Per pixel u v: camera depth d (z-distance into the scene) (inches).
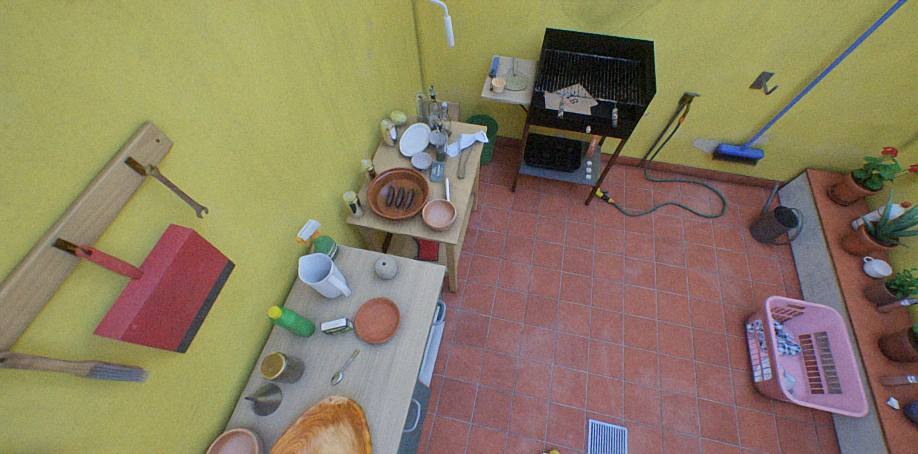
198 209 30.23
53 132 21.05
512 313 81.53
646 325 80.10
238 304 39.79
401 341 45.43
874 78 67.65
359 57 56.25
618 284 84.76
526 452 68.56
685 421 70.97
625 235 91.05
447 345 78.19
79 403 25.40
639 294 83.57
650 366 75.94
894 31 60.46
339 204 59.38
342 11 48.91
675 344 78.09
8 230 19.95
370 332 45.71
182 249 28.05
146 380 30.31
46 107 20.52
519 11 71.06
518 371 75.56
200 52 29.31
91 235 23.54
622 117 73.01
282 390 42.74
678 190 97.66
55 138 21.19
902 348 63.79
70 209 22.35
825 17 60.85
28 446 22.88
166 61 26.73
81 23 21.34
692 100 77.19
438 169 63.60
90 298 24.77
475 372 75.51
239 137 35.20
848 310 71.70
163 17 25.90
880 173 73.38
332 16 46.81
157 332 27.87
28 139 20.03
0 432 21.35
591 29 71.09
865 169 85.72
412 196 60.36
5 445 21.71
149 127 25.87
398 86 75.73
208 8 29.25
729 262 87.36
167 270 27.09
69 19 20.76
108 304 26.04
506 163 102.42
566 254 88.57
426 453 68.61
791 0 59.79
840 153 83.61
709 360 76.48
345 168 58.97
